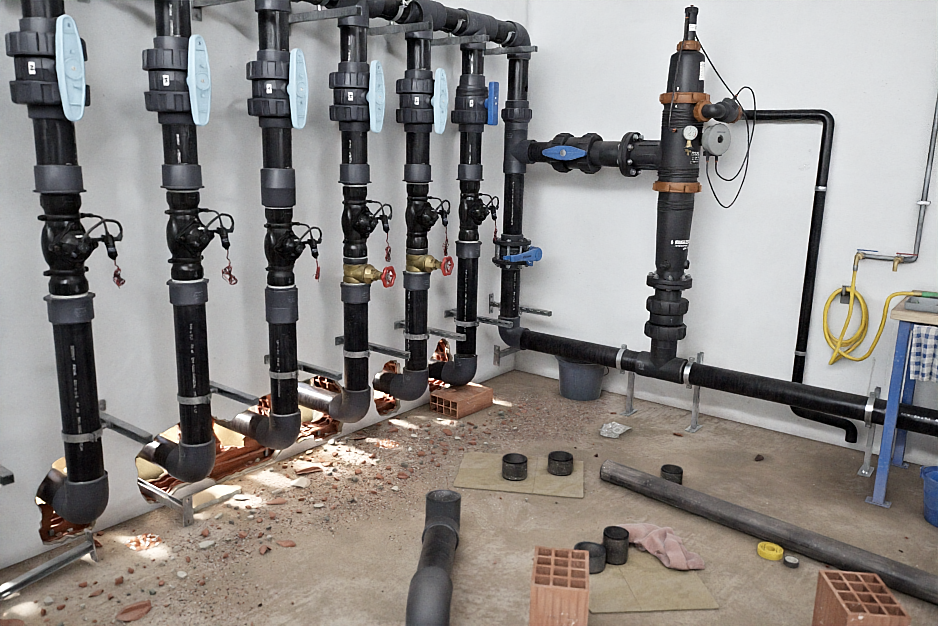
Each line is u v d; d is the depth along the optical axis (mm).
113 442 2724
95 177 2531
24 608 2272
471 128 3731
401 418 3924
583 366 4187
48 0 2102
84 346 2329
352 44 3039
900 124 3328
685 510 2975
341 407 3404
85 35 2437
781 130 3634
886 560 2488
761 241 3773
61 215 2228
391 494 3069
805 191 3611
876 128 3387
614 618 2291
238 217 3006
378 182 3607
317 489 3098
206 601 2326
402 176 3735
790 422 3824
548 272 4572
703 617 2306
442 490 2746
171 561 2544
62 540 2634
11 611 2256
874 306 3505
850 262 3538
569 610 1928
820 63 3485
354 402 3356
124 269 2660
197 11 2729
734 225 3842
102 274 2599
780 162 3659
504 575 2507
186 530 2748
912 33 3248
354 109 3047
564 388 4296
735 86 3733
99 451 2427
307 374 3427
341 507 2949
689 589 2445
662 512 2970
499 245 4197
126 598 2333
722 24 3725
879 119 3375
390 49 3539
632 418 4004
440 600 2107
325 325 3470
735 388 3531
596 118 4219
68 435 2361
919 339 2843
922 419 3074
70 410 2346
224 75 2861
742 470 3381
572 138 3870
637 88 4045
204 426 2724
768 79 3634
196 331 2640
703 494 2935
